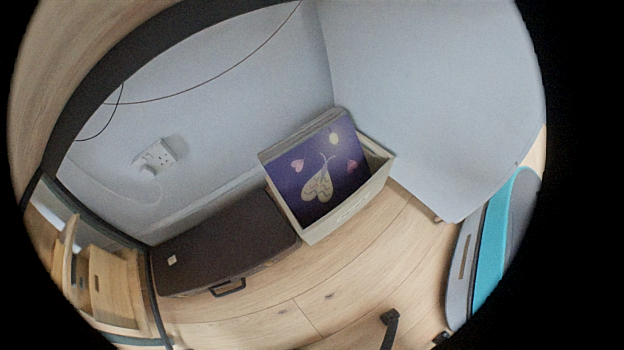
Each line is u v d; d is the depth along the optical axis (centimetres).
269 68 46.0
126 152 34.0
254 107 49.9
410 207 38.1
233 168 57.0
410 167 34.4
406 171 36.5
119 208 37.7
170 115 37.9
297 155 43.8
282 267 39.2
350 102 47.8
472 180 14.1
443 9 9.5
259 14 36.5
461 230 17.3
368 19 25.2
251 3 25.4
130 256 35.6
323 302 25.7
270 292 32.3
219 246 40.5
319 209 45.2
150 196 44.1
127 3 8.7
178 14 20.2
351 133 47.6
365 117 44.7
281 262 40.7
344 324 16.7
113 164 32.3
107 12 6.8
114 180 33.8
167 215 51.5
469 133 14.3
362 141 47.7
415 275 19.5
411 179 35.3
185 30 22.5
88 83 14.8
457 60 12.2
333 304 24.1
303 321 21.4
